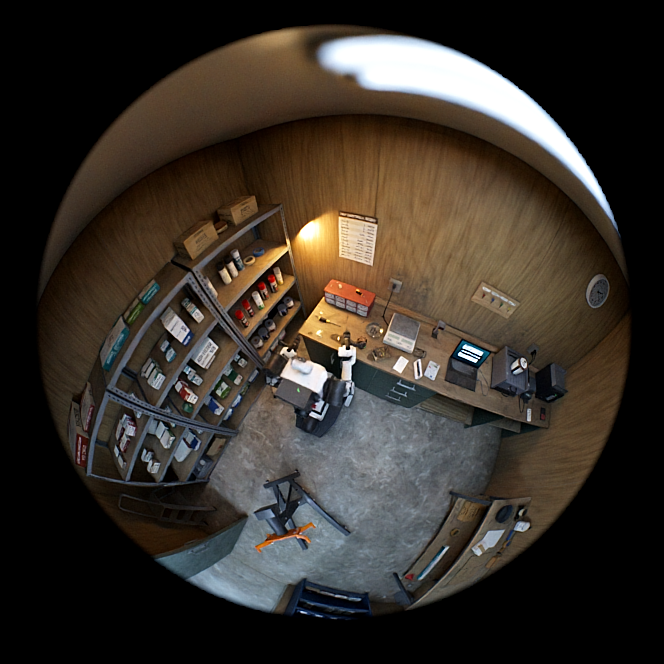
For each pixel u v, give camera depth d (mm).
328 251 1605
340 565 798
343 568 758
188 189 860
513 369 1064
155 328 1054
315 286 2087
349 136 741
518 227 631
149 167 368
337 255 1595
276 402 2155
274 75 102
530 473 668
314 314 1754
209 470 1473
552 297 702
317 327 1671
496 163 453
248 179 1264
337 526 1141
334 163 938
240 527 1021
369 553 915
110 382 455
